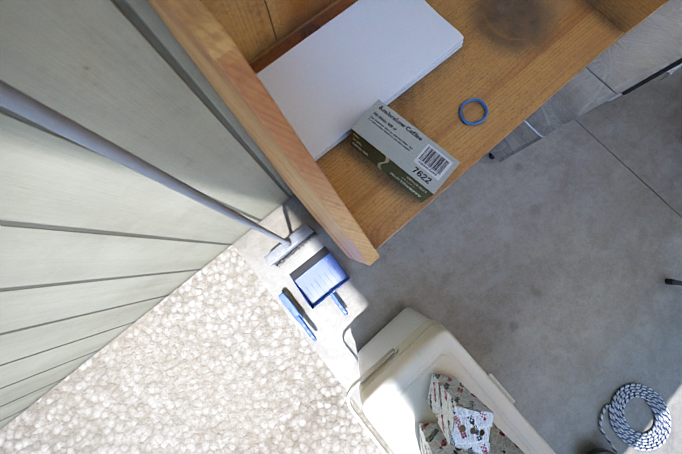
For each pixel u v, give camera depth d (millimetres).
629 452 985
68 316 671
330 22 405
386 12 409
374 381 718
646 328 1065
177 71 357
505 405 668
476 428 518
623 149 1204
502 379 1027
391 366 721
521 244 1123
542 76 408
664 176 1182
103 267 604
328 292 1079
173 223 660
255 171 738
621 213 1150
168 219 630
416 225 1134
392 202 371
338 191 373
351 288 1085
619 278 1100
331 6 429
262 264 1100
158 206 564
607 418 1005
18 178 327
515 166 1186
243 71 153
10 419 972
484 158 1192
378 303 1075
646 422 1004
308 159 194
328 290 1080
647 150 1204
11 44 234
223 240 1004
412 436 654
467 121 389
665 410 1003
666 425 996
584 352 1047
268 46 413
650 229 1138
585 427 999
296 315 1006
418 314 917
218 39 143
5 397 796
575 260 1112
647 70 578
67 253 489
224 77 166
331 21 405
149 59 321
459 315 1069
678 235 1134
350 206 369
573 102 739
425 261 1107
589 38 421
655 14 516
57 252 470
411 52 396
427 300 1079
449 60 412
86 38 266
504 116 396
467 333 1057
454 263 1106
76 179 382
